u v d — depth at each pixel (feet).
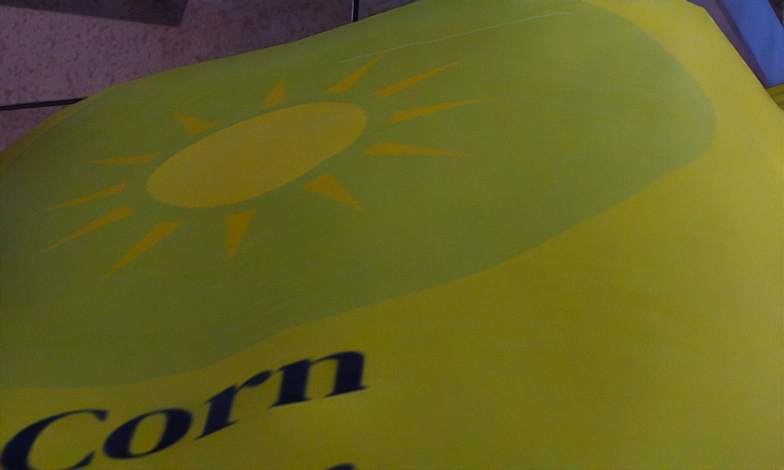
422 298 0.386
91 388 0.395
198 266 0.435
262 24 4.685
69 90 4.853
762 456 0.314
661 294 0.369
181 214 0.464
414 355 0.363
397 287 0.393
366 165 0.456
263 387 0.366
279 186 0.460
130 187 0.491
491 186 0.432
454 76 0.496
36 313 0.436
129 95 0.569
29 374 0.408
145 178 0.494
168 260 0.443
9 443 0.380
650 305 0.365
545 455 0.315
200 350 0.397
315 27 4.625
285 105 0.515
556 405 0.331
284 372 0.368
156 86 0.570
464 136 0.460
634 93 0.473
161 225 0.462
